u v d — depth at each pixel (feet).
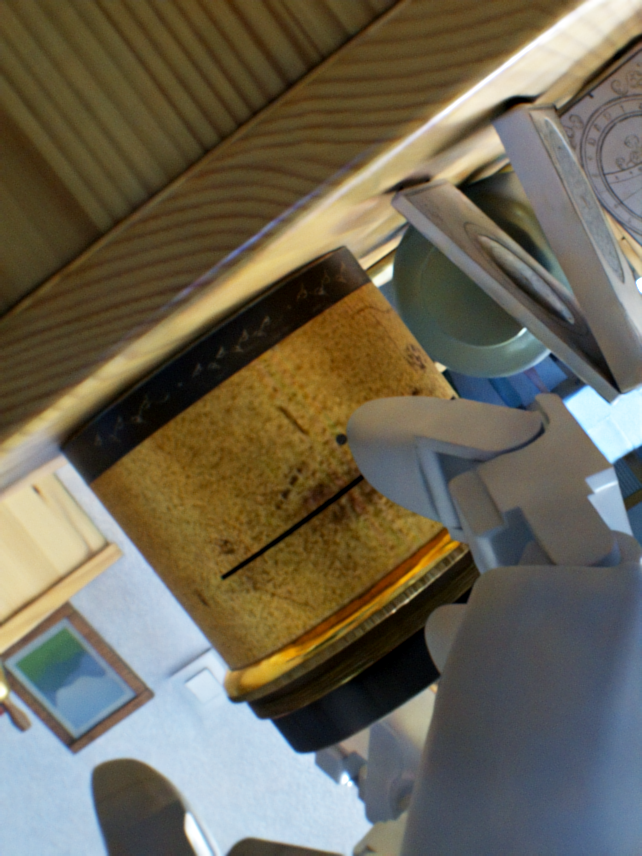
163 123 0.965
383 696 1.191
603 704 0.634
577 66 1.221
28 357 0.962
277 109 0.910
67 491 6.875
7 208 0.990
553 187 1.082
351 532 1.177
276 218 0.922
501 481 0.821
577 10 0.879
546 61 1.000
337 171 0.911
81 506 6.903
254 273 0.989
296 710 1.228
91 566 6.600
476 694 0.662
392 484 0.945
